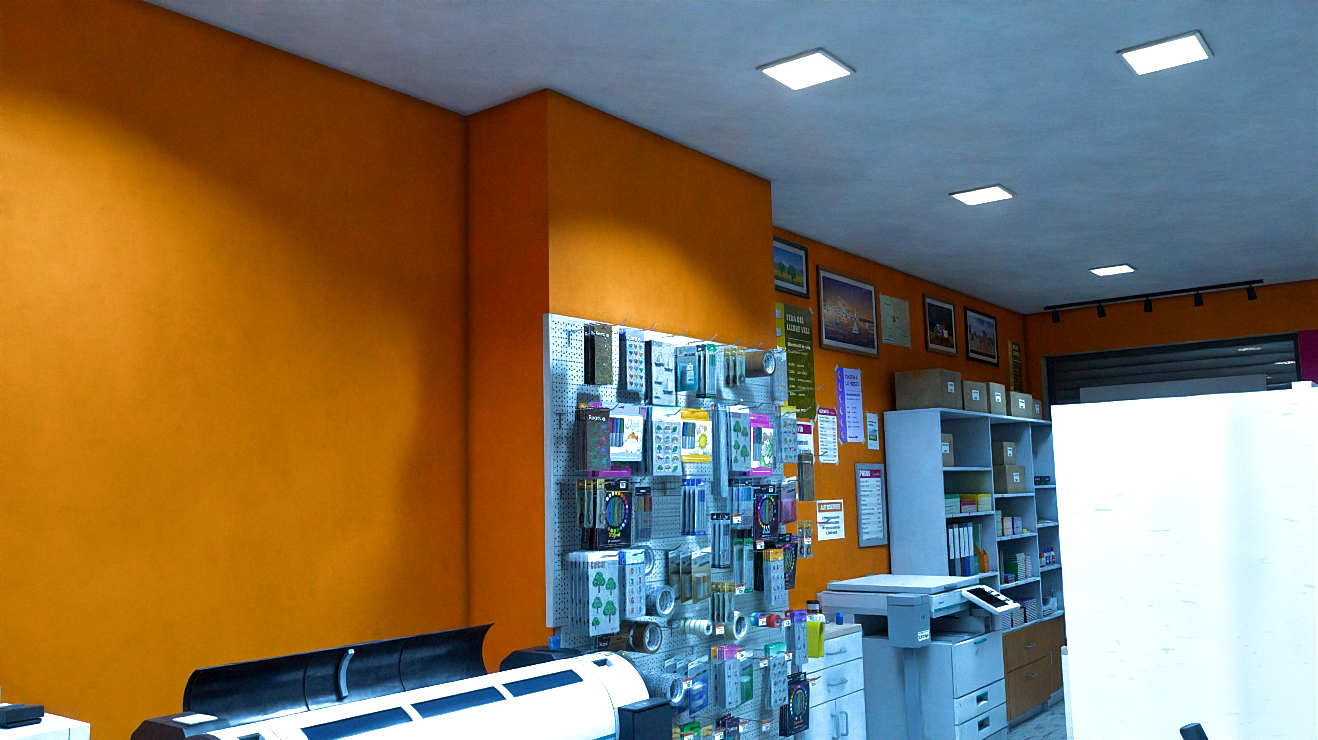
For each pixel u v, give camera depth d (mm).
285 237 3128
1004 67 3447
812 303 5691
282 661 2650
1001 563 6722
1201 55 3360
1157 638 2327
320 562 3122
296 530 3068
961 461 6743
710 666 3915
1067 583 2459
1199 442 2311
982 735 4986
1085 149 4317
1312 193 5072
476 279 3662
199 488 2845
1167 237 5917
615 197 3764
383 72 3364
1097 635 2416
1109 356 8187
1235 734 2215
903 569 6081
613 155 3777
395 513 3356
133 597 2679
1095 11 3053
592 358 3344
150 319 2780
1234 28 3192
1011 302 7908
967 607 5223
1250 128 4108
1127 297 7759
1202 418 2310
